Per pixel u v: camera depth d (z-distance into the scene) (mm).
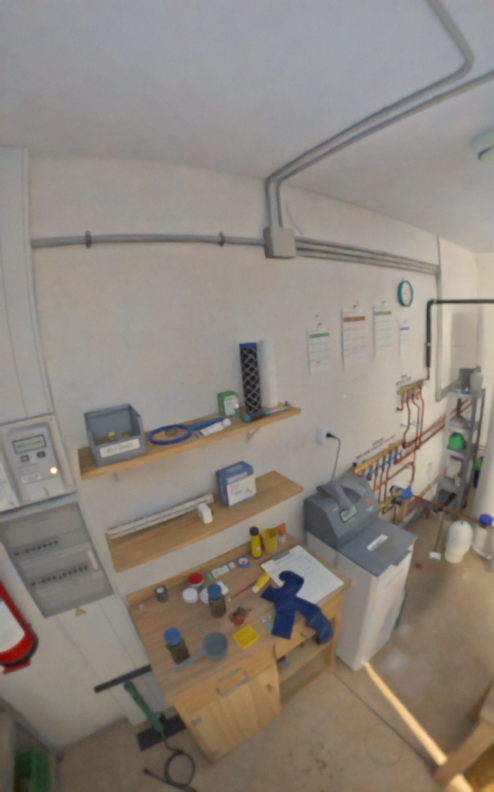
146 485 973
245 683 799
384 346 1650
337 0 301
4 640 575
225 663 733
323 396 1408
